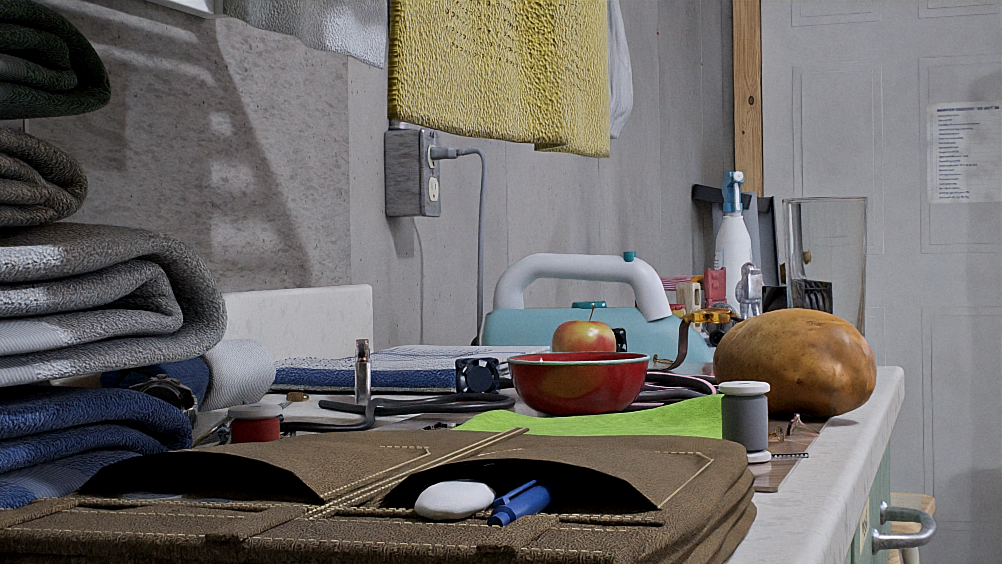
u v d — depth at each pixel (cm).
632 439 70.2
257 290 145.7
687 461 61.6
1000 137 414.5
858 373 100.1
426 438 72.7
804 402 101.7
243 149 143.2
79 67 74.9
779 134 432.7
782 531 63.9
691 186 383.6
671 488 53.9
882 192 424.5
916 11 420.7
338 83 165.4
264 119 147.6
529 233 238.3
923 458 423.3
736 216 261.3
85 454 72.8
